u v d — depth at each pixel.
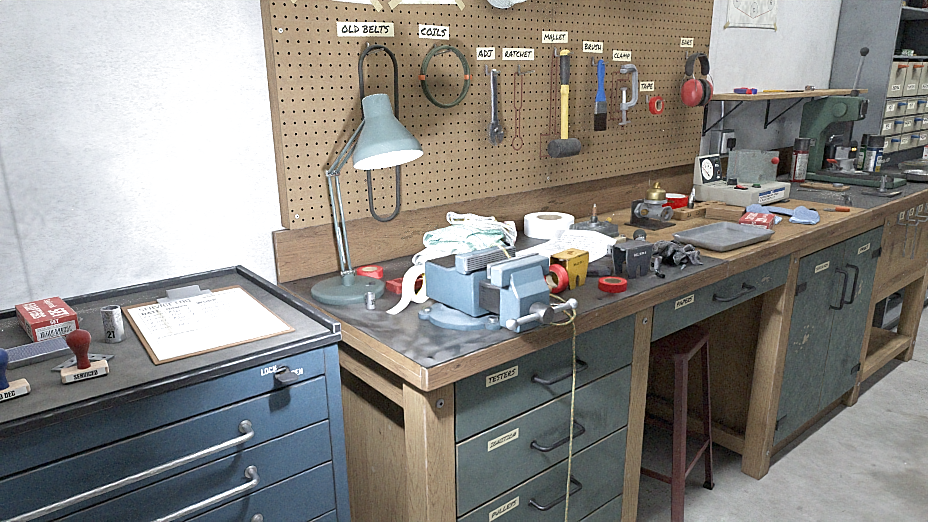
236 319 1.139
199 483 1.000
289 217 1.499
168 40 1.304
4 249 1.204
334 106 1.510
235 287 1.320
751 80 2.796
